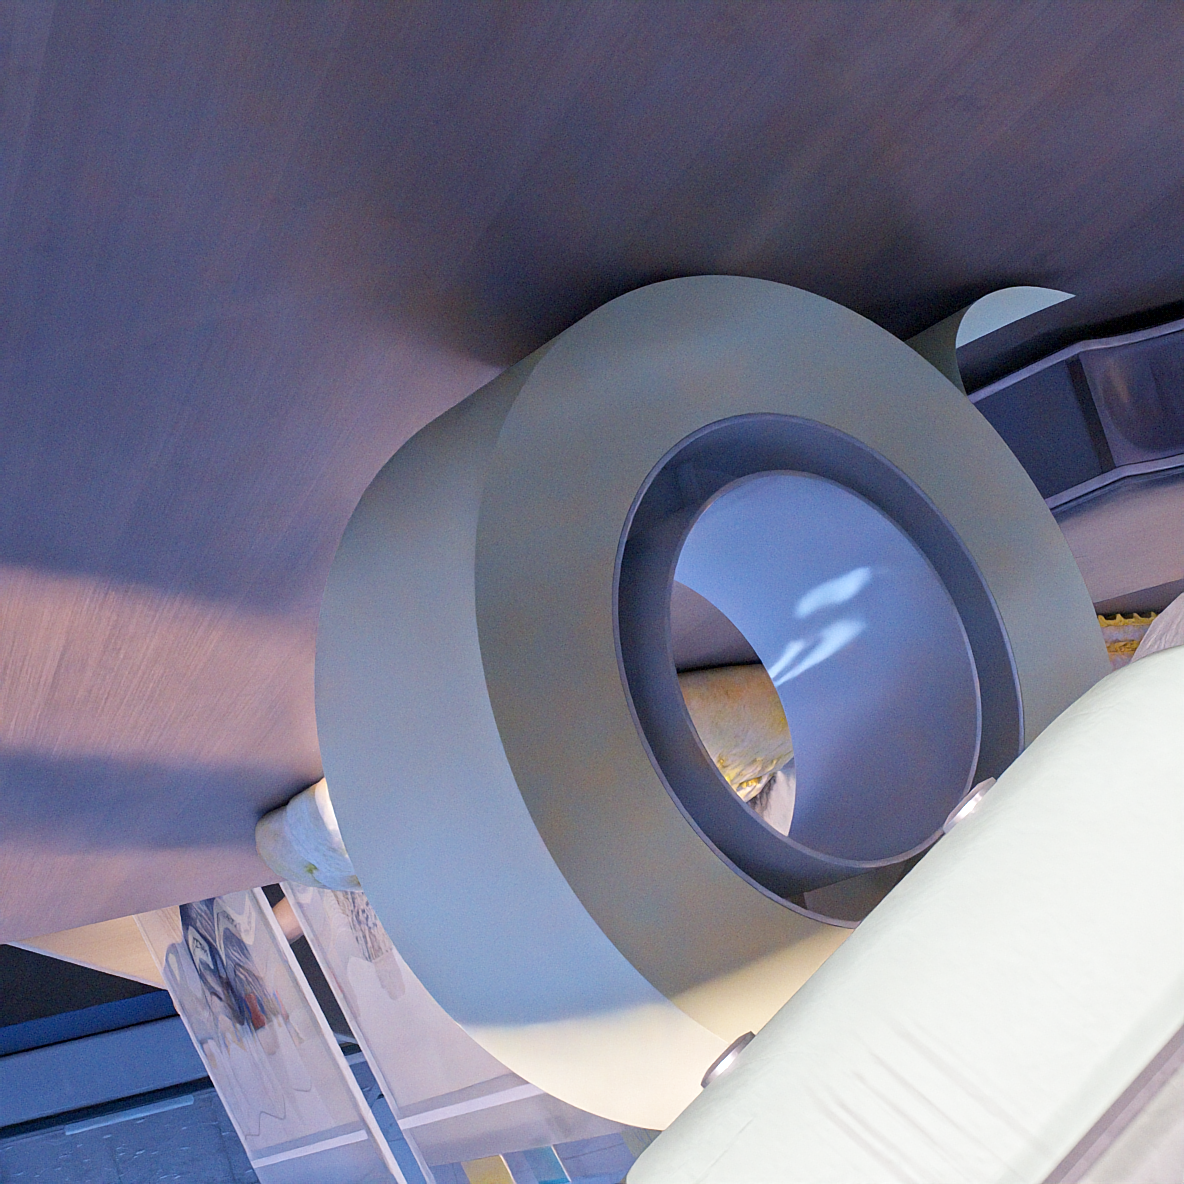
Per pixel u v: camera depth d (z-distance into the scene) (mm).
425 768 141
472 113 123
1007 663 163
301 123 119
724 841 148
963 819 67
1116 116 149
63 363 143
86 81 108
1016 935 60
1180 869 60
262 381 156
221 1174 2957
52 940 1329
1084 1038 59
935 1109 58
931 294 177
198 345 147
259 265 136
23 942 1325
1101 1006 59
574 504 144
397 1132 3314
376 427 173
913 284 173
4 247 124
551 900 137
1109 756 63
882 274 169
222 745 285
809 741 173
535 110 125
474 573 138
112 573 194
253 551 199
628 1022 140
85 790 291
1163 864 60
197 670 239
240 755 295
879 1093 59
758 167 142
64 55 105
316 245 135
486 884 140
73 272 130
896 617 165
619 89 125
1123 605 369
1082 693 166
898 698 166
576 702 139
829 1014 61
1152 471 192
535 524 142
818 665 172
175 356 147
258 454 172
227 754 292
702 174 140
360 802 147
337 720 149
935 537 165
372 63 114
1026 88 140
